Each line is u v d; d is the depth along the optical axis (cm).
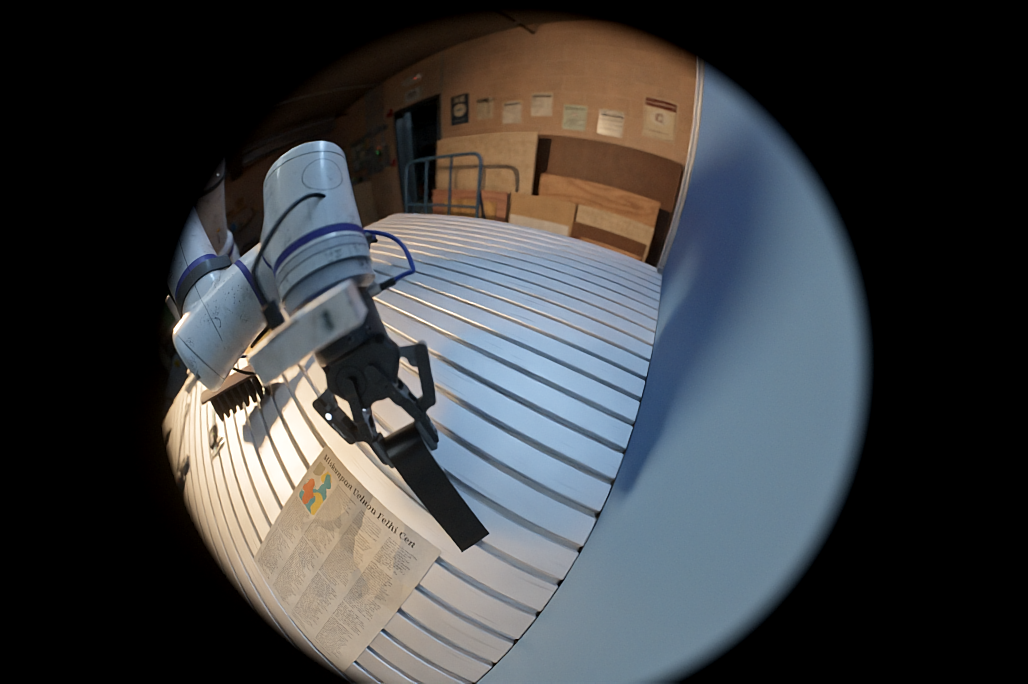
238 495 15.6
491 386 35.1
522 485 25.1
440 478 21.5
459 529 21.0
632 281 56.1
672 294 37.2
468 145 165.1
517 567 19.1
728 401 9.7
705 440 10.6
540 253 62.5
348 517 20.1
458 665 9.4
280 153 173.8
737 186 11.0
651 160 118.9
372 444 20.6
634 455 23.3
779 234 5.8
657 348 35.9
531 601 16.1
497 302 46.5
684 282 29.9
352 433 19.5
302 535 16.5
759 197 7.4
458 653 10.7
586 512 23.9
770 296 7.2
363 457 25.7
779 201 5.1
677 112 75.9
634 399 34.0
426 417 22.0
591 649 5.4
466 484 25.0
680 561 6.3
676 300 32.5
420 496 20.4
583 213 158.9
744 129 6.2
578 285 52.0
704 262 21.2
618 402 32.5
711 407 11.5
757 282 8.8
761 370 7.2
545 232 75.0
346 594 13.1
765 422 5.8
